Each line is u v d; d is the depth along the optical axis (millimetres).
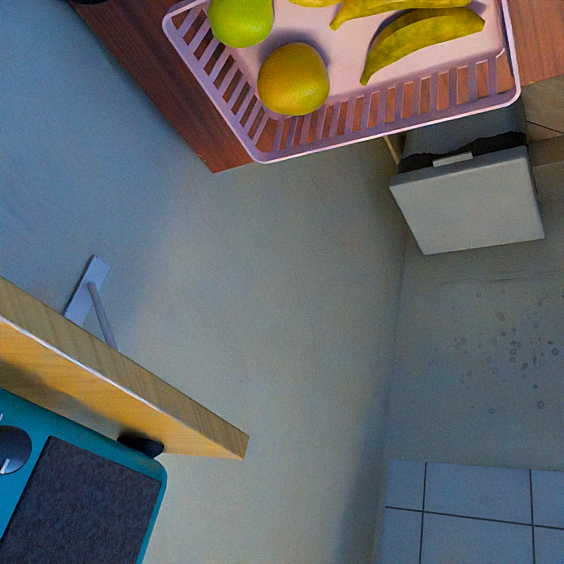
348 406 1007
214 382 671
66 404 370
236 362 716
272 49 505
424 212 1166
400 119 478
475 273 1277
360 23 464
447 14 418
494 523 942
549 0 418
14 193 464
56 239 495
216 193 721
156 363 587
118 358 309
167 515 575
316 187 997
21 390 364
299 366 863
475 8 433
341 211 1086
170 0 488
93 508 345
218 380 678
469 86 453
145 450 409
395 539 1010
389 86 504
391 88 517
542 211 1284
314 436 879
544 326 1115
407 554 984
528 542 900
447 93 509
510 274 1228
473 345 1171
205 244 687
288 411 817
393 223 1373
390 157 1416
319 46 492
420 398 1161
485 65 476
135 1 496
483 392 1098
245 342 739
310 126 580
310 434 868
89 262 525
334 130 512
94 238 533
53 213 495
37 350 279
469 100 445
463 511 979
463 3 410
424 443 1098
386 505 1055
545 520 906
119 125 581
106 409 358
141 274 583
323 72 475
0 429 292
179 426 354
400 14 450
